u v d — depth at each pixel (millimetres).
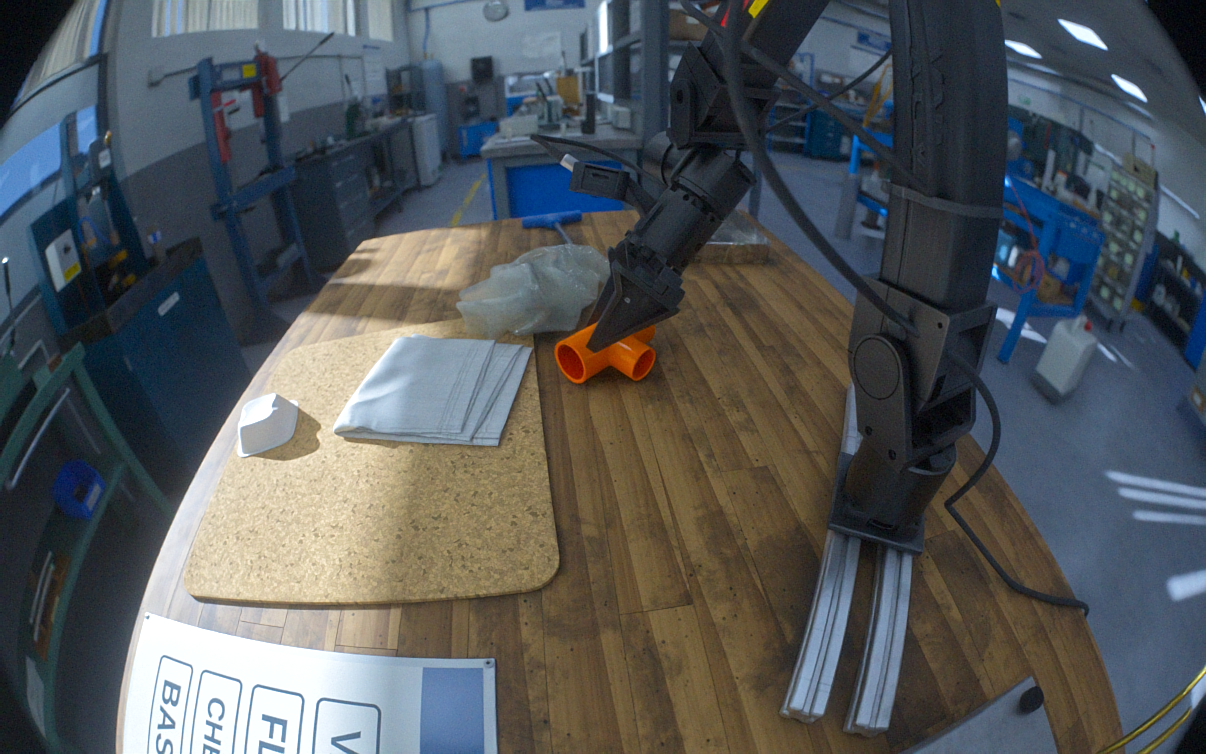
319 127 3036
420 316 525
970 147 132
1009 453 1427
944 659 199
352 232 2921
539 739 189
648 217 366
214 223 1885
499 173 1577
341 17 2969
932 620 221
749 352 451
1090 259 1511
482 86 5699
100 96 671
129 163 1048
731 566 270
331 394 405
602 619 246
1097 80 2436
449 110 5852
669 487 322
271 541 270
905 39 132
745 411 382
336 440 354
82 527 650
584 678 217
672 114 330
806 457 339
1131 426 1456
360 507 300
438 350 441
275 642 213
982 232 157
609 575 269
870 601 240
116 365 904
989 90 119
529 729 194
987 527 268
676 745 186
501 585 258
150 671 161
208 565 244
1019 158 1830
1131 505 1066
